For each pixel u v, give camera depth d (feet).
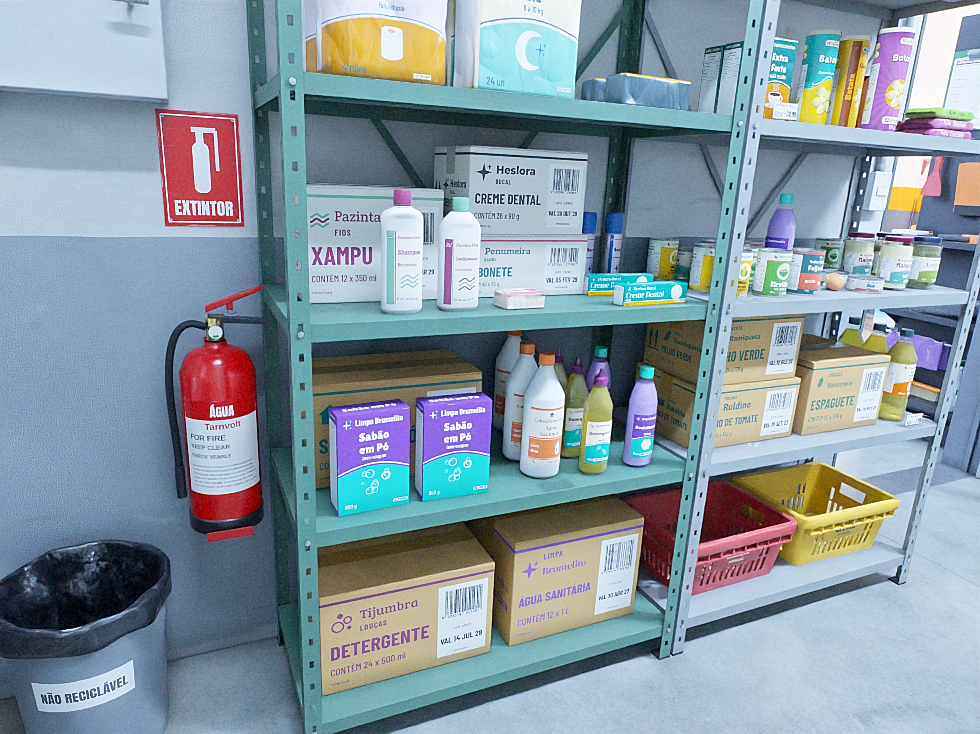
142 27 3.774
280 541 5.297
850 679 5.354
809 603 6.312
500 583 5.114
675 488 6.546
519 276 4.617
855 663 5.538
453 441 4.290
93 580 4.585
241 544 5.193
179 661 5.219
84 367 4.413
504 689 5.086
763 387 5.459
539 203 4.530
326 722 4.299
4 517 4.459
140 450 4.699
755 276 5.172
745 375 5.381
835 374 5.741
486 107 3.633
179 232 4.427
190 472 4.464
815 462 7.323
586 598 5.256
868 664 5.534
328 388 4.275
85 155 4.100
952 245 9.487
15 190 4.004
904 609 6.287
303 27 3.803
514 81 3.782
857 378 5.871
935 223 10.111
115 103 4.091
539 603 5.066
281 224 4.676
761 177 6.330
